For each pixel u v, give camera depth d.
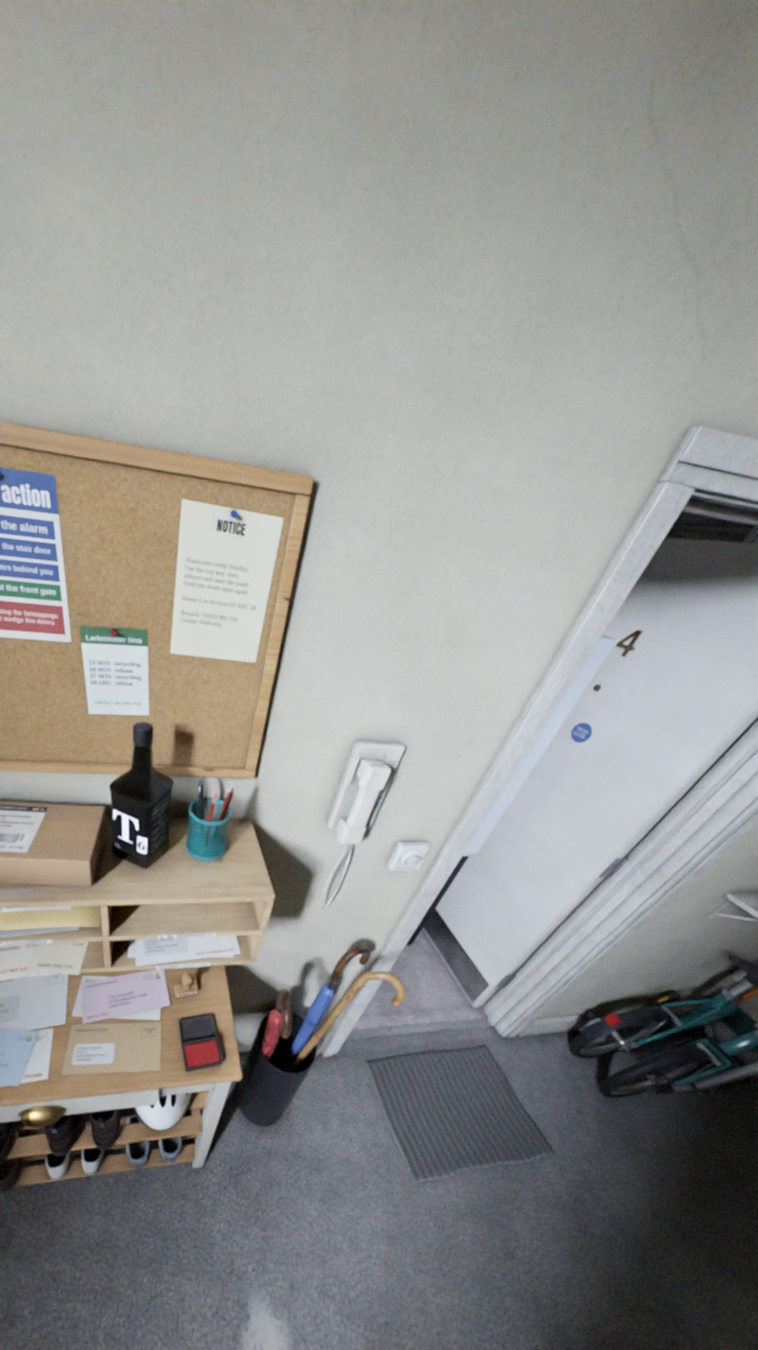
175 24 0.367
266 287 0.466
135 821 0.704
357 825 0.891
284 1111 1.520
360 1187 1.431
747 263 0.508
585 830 1.538
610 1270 1.338
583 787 1.548
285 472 0.554
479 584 0.695
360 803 0.855
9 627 0.623
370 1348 1.149
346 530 0.620
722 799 1.203
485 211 0.455
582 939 1.582
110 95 0.383
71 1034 0.983
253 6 0.367
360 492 0.594
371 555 0.645
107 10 0.359
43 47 0.365
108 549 0.583
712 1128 1.729
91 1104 0.936
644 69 0.415
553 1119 1.682
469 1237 1.360
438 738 0.873
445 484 0.602
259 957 1.276
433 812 1.003
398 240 0.459
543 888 1.696
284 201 0.432
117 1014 1.033
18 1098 0.868
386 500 0.604
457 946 2.152
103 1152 1.332
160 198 0.420
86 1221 1.282
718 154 0.454
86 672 0.678
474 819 1.012
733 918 1.568
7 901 0.664
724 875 1.370
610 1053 1.895
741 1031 1.769
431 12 0.380
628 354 0.544
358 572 0.657
